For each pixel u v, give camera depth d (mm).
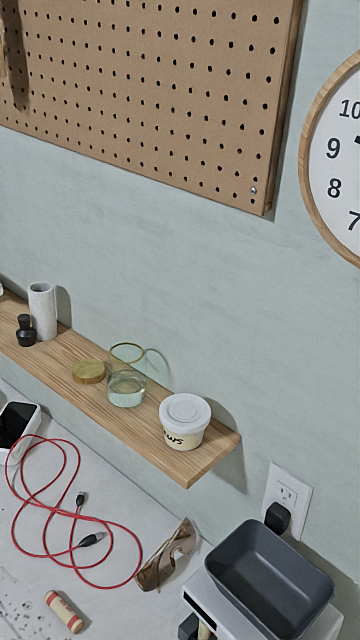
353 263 551
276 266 656
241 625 719
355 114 501
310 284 633
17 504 1038
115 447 1094
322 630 720
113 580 920
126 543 979
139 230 799
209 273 736
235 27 552
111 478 1100
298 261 632
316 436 716
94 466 1124
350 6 495
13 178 975
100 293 928
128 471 1095
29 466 1117
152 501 1058
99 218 852
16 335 966
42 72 778
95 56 697
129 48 655
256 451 808
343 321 622
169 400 789
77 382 898
